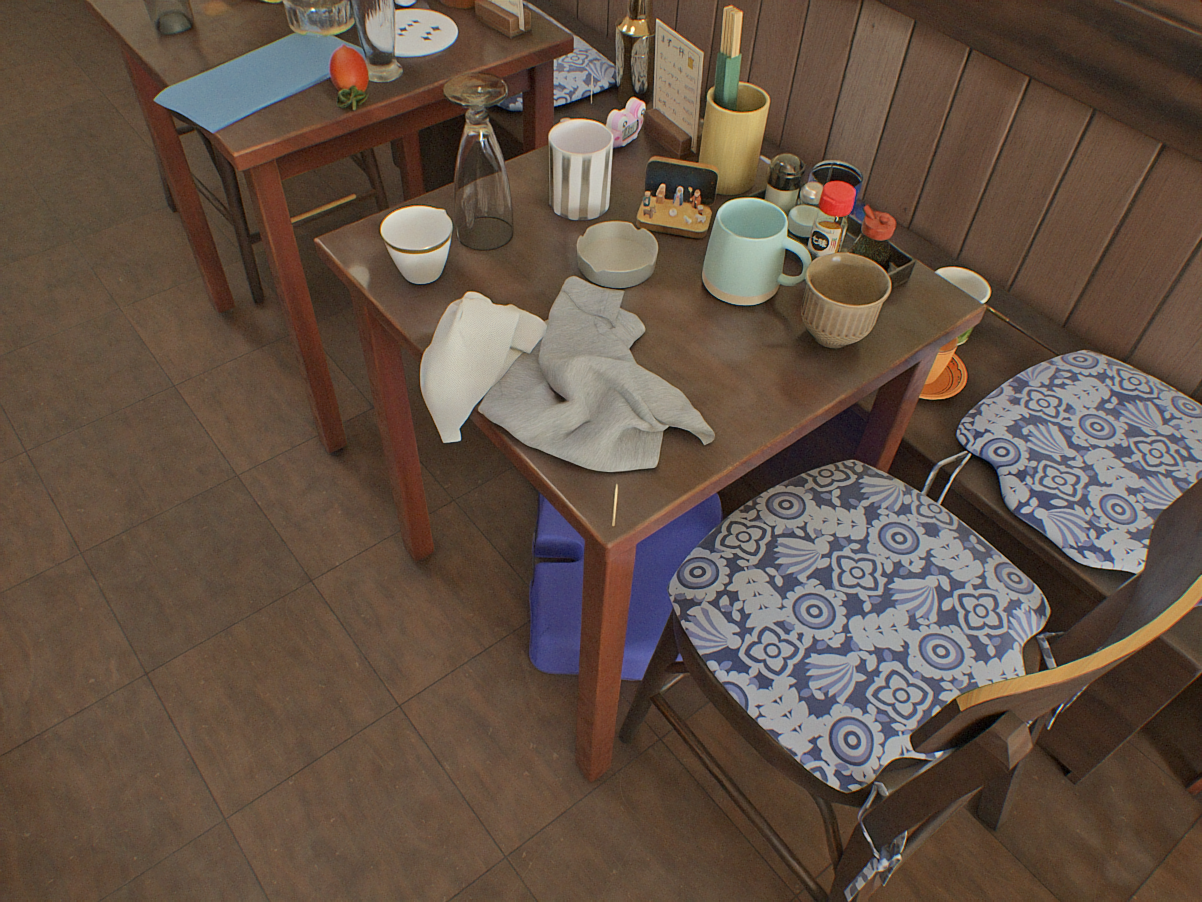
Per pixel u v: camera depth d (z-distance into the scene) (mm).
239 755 1499
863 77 1636
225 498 1818
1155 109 1266
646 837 1438
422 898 1373
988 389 1457
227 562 1726
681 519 1754
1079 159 1402
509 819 1448
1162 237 1359
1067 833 1461
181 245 2297
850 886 1107
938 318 1149
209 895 1367
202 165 2510
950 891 1401
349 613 1667
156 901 1360
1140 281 1415
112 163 2504
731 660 1097
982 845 1445
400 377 1383
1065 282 1514
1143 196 1353
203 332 2107
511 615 1674
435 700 1568
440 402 1051
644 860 1416
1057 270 1515
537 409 982
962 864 1426
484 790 1476
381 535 1774
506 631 1654
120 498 1811
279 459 1883
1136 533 1247
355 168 2521
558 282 1171
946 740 813
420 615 1669
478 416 1035
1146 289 1414
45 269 2226
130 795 1454
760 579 1161
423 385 1071
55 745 1500
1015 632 1130
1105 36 1273
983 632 1122
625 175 1320
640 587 1656
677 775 1500
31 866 1385
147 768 1481
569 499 958
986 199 1557
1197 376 1414
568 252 1209
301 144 1380
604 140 1229
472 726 1541
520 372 1066
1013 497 1291
